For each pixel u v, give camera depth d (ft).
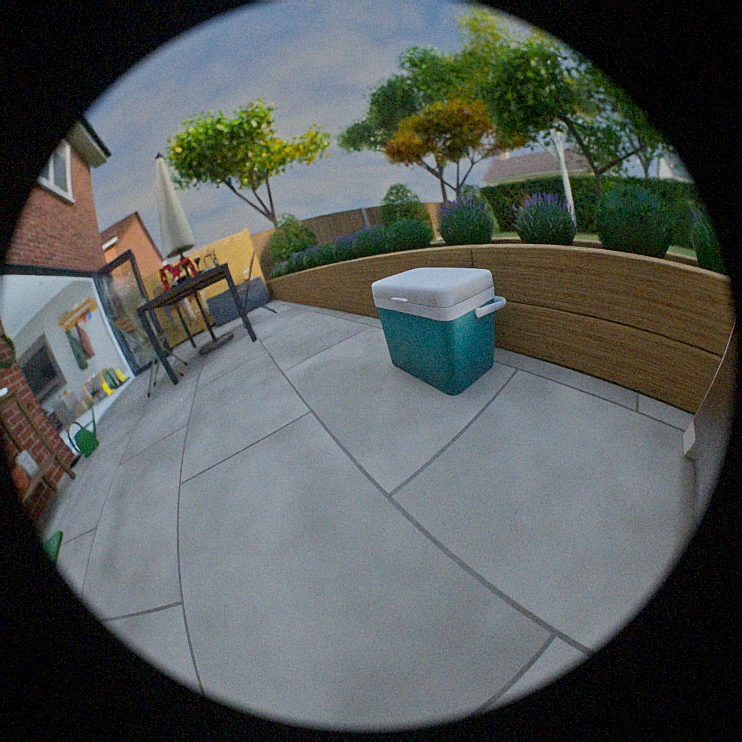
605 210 1.156
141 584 0.706
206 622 0.608
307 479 1.783
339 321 5.519
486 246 2.240
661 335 0.887
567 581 0.516
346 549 1.171
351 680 0.373
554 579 0.570
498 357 2.567
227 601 0.798
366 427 2.200
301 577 1.009
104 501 1.535
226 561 1.101
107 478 1.993
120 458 2.482
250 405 3.125
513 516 1.036
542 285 1.876
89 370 7.711
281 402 2.993
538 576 0.637
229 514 1.518
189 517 1.475
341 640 0.609
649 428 0.892
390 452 1.852
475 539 1.010
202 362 6.177
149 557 0.987
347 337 4.439
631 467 0.796
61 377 6.136
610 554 0.475
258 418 2.780
